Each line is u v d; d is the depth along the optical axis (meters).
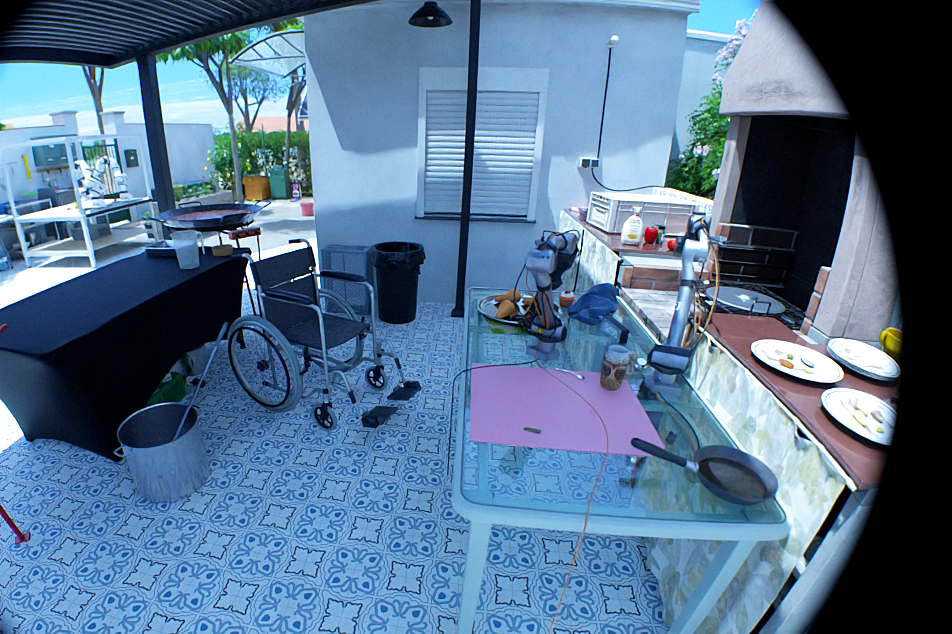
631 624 1.395
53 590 1.447
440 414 2.576
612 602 1.479
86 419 1.958
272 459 2.205
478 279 4.162
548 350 1.551
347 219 4.122
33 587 1.442
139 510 1.858
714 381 1.274
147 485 1.853
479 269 4.120
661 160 3.469
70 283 2.493
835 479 0.747
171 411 2.098
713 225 2.119
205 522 1.819
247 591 1.529
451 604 1.499
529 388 1.365
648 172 3.527
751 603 0.944
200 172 11.201
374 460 2.205
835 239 1.713
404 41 3.416
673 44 3.087
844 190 1.627
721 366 1.241
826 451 0.801
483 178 3.758
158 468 1.819
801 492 0.847
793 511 0.863
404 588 1.559
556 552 1.695
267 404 2.536
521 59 3.338
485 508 0.920
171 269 2.732
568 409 1.259
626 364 1.309
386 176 3.901
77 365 1.794
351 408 2.629
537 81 3.357
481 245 4.023
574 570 1.614
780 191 1.954
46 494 1.899
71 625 1.330
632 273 2.212
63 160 6.754
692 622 1.072
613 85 3.300
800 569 0.934
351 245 3.973
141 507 1.875
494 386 1.375
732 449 1.025
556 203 3.764
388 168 3.869
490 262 4.076
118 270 2.734
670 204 2.667
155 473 1.825
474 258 4.084
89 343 1.839
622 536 1.752
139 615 1.405
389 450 2.277
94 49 3.184
